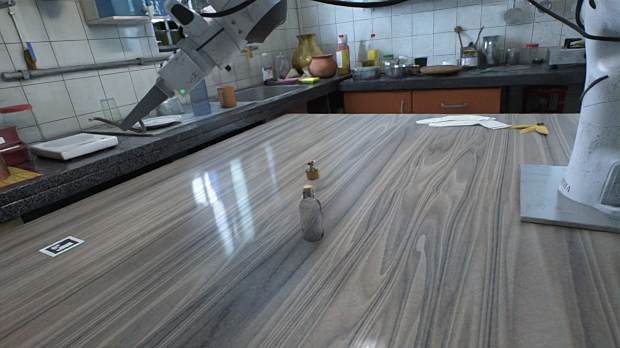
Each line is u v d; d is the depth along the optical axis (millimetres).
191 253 643
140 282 577
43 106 1424
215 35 571
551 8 2141
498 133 1119
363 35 2756
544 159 882
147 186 1000
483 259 540
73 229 789
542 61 2132
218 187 936
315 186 873
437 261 546
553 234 582
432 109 2149
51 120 1452
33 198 906
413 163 951
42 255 695
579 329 406
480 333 414
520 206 659
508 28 2304
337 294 500
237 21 511
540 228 602
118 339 465
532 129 1107
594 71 599
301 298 500
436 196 754
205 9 581
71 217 853
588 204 634
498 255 545
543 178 757
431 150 1035
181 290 546
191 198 884
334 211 738
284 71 2594
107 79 1634
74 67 1489
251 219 743
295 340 432
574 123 1133
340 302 484
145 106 580
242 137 1424
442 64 2379
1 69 1303
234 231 702
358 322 448
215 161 1156
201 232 713
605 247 538
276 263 586
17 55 1340
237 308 495
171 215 803
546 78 1809
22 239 770
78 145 1096
